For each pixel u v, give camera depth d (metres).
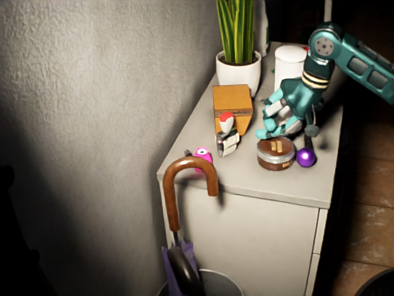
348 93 2.775
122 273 1.038
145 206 1.118
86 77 0.777
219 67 1.263
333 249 1.852
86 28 0.751
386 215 1.976
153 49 1.028
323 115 1.231
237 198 1.064
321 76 0.932
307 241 1.076
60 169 0.741
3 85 0.578
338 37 0.881
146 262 1.176
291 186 1.023
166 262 1.017
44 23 0.639
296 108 0.971
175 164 0.918
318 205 0.994
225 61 1.282
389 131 2.455
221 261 1.207
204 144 1.159
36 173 0.679
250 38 1.231
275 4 2.515
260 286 1.221
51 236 0.739
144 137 1.054
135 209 1.062
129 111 0.960
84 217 0.839
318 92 0.960
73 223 0.803
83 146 0.802
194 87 1.348
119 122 0.923
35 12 0.615
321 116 1.222
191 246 1.035
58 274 0.773
